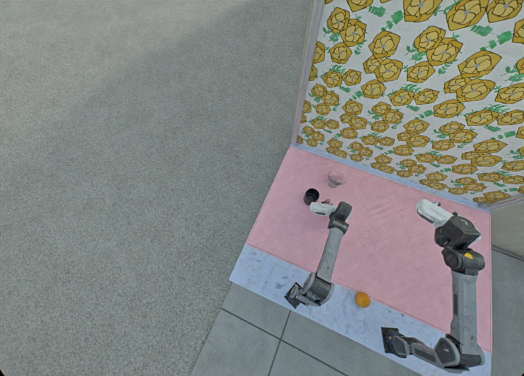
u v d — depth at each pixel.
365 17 0.688
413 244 1.138
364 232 1.169
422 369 0.924
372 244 1.142
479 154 0.953
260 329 1.753
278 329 1.751
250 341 1.720
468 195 1.205
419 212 0.743
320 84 0.966
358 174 1.318
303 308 1.023
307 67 0.888
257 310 1.810
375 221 1.193
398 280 1.067
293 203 1.246
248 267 1.105
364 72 0.838
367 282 1.065
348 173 1.322
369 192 1.267
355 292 1.048
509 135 0.833
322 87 0.975
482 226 1.173
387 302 1.028
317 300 0.741
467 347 0.598
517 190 1.045
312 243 1.150
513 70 0.660
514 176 0.983
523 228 1.625
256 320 1.780
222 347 1.707
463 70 0.708
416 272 1.081
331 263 0.734
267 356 1.678
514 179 0.997
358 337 0.972
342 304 1.028
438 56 0.701
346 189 1.277
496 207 1.168
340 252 1.128
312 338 1.722
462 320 0.604
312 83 0.978
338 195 1.262
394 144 1.095
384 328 0.981
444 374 0.917
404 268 1.089
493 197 1.145
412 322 0.994
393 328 0.980
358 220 1.198
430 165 1.121
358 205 1.234
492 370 1.626
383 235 1.160
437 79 0.759
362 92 0.916
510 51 0.626
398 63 0.763
